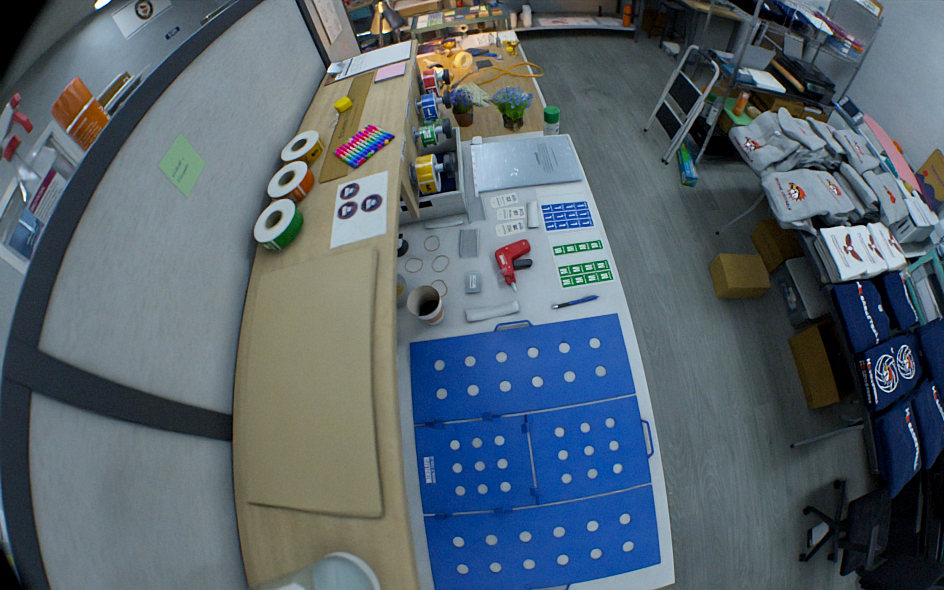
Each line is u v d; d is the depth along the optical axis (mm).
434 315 870
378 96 646
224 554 284
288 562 308
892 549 744
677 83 1889
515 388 863
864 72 1036
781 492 1360
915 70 563
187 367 327
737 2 1077
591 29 3345
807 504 1290
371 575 299
